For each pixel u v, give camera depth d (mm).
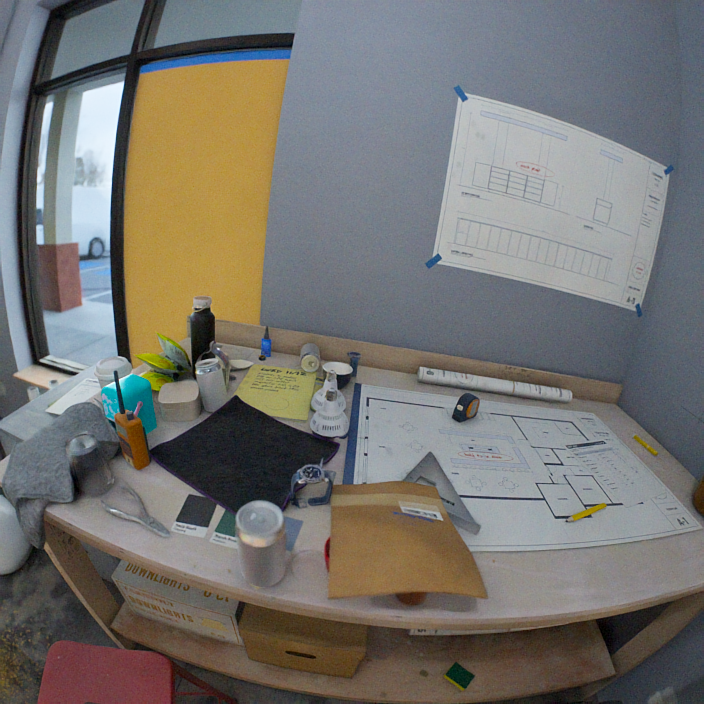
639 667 621
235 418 778
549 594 419
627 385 1171
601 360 1186
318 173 1032
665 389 952
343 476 651
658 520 562
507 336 1184
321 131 980
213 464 614
